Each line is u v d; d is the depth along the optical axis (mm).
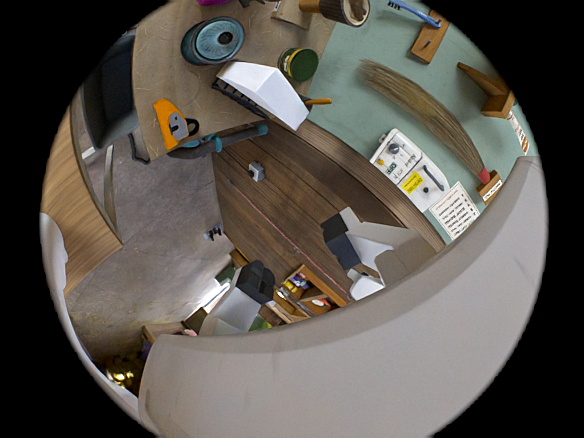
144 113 144
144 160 718
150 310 1886
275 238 1323
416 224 474
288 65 258
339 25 186
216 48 112
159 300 2030
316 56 256
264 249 1669
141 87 98
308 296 1560
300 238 1063
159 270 1646
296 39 213
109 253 193
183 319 3964
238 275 75
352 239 50
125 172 630
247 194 1215
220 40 100
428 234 452
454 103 164
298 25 160
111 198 241
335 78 349
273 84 172
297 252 1196
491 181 166
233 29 93
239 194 1317
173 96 170
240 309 65
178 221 1497
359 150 468
